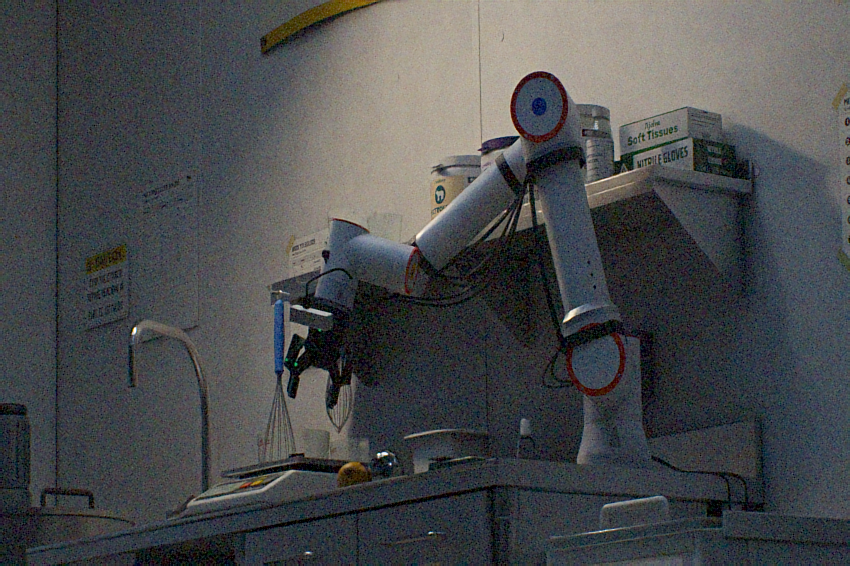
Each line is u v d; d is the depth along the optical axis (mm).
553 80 4906
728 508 5030
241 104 6712
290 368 5043
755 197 5147
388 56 6196
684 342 5283
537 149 4902
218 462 6680
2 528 6285
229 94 6763
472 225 5085
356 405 6201
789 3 5109
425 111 6060
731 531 4213
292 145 6505
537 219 5252
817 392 4972
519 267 5683
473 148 5900
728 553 4214
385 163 6175
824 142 5004
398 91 6153
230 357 6669
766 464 5069
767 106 5138
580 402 5534
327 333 5002
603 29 5560
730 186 5109
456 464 4882
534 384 5663
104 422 7167
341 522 5036
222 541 5526
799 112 5065
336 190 6334
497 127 5834
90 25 7389
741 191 5129
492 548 4676
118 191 7195
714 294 5222
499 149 5469
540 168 4894
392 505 4936
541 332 5656
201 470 6741
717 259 5101
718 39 5266
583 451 4952
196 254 6828
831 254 4968
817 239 5001
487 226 5389
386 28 6211
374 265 5002
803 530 4320
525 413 5681
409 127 6107
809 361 4995
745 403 5128
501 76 5836
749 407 5118
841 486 4904
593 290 4854
